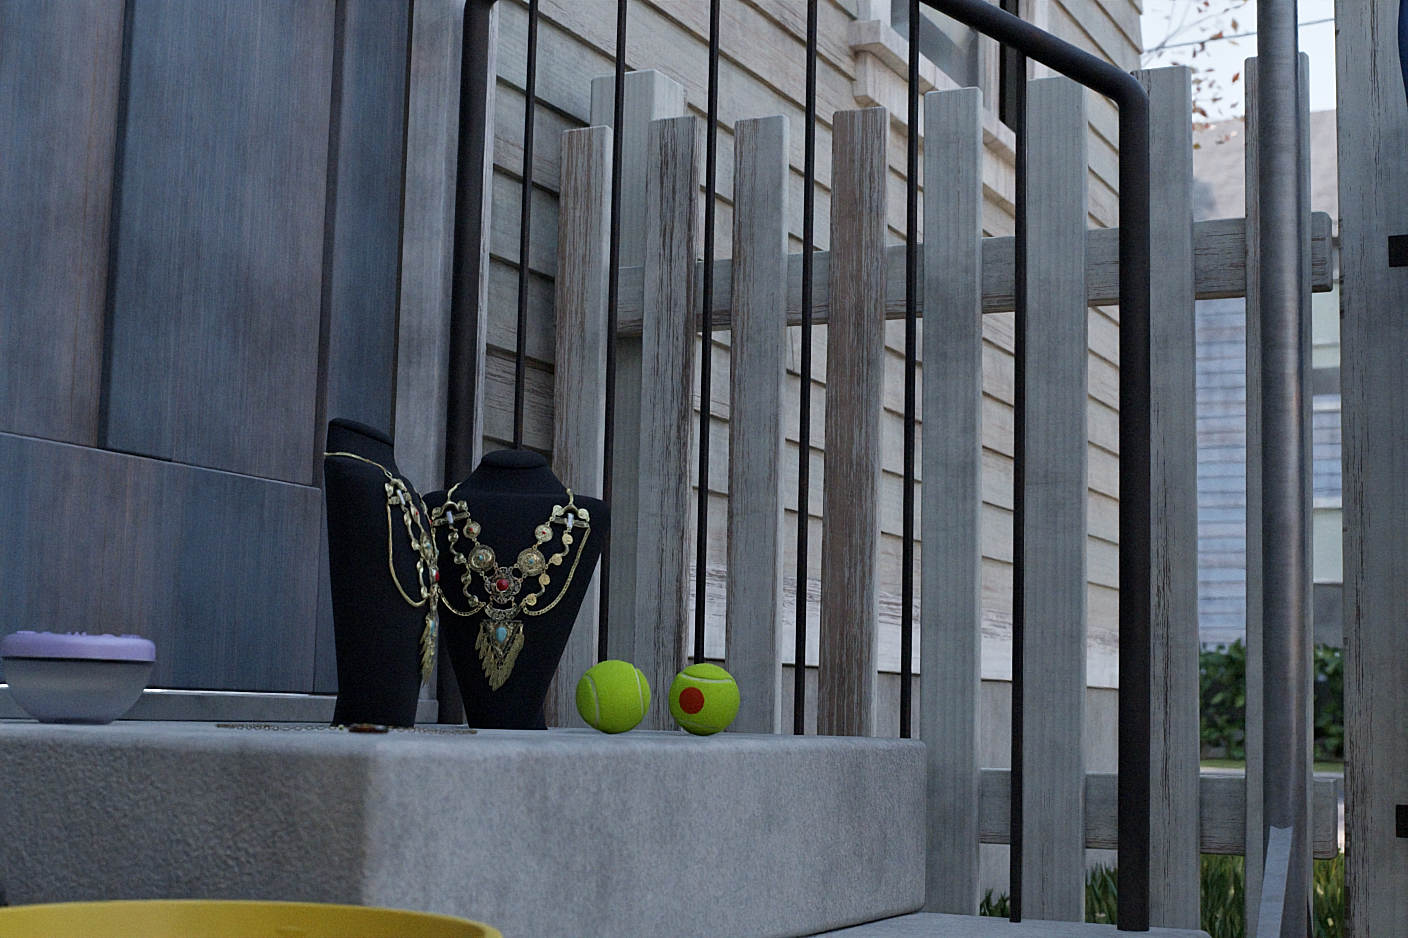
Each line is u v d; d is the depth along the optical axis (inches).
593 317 102.80
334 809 50.31
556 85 107.41
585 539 80.73
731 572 97.80
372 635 72.33
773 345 98.18
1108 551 203.88
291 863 50.71
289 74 89.87
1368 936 85.40
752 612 97.07
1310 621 85.72
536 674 79.61
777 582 96.79
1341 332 88.91
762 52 131.37
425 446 94.45
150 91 80.88
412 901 50.99
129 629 78.96
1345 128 89.67
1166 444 89.19
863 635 94.45
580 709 72.97
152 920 46.61
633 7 115.99
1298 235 73.22
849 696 94.41
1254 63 89.34
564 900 57.70
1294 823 70.66
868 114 97.34
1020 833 80.71
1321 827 85.27
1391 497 87.05
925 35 199.75
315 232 91.28
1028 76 181.94
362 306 93.41
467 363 94.45
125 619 78.78
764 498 97.47
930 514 93.67
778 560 96.92
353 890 49.80
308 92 91.08
